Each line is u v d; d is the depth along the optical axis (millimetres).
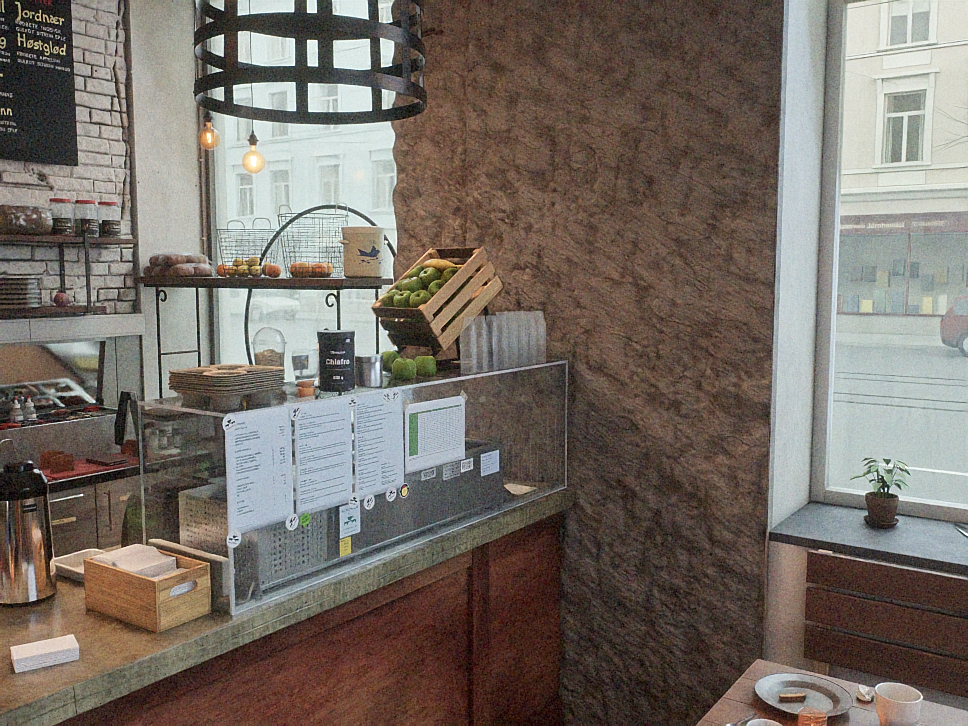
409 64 2469
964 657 2738
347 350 2521
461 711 3056
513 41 3476
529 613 3380
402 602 2766
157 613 2076
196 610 2170
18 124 4498
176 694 2088
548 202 3450
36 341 4676
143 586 2096
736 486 3105
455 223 3749
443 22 3688
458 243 3729
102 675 1875
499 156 3553
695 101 3072
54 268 4740
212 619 2163
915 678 2769
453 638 2994
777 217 2941
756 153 2973
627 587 3376
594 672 3501
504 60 3503
